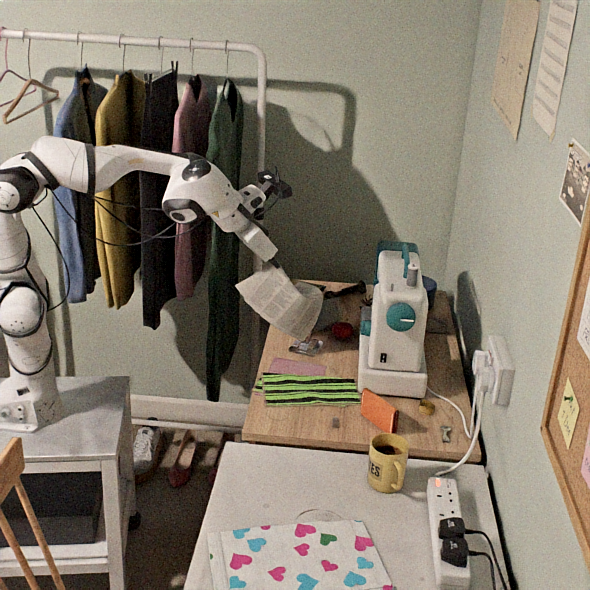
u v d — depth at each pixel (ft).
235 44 7.258
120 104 7.338
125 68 8.380
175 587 7.565
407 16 7.889
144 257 7.492
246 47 7.253
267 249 6.111
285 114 8.419
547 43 4.854
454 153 8.417
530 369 4.662
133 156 5.998
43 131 8.760
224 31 8.122
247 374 9.821
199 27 8.129
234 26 8.092
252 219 5.970
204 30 8.137
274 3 7.960
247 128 8.522
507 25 6.246
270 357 6.881
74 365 10.015
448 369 6.823
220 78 8.326
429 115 8.276
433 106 8.233
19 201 5.703
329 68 8.175
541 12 5.103
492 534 4.929
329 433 5.861
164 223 8.068
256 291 6.587
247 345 9.647
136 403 10.113
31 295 6.246
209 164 5.714
